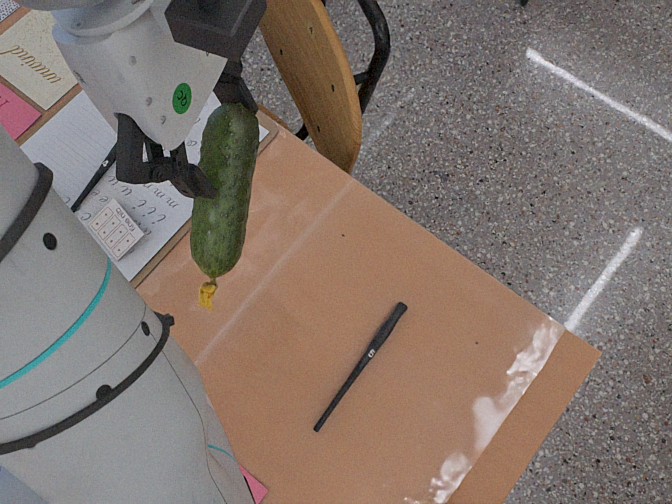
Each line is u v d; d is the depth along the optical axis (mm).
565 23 1813
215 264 512
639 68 1758
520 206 1618
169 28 357
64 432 295
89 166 796
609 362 1479
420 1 1844
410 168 1657
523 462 678
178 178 468
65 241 285
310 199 786
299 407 698
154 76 395
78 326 285
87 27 362
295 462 678
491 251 1575
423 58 1776
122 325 307
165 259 759
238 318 733
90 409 293
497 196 1628
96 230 762
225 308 737
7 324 264
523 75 1754
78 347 286
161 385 325
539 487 1386
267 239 767
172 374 335
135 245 758
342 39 1799
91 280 294
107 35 362
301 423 692
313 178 796
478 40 1796
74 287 284
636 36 1795
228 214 504
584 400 1449
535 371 712
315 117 972
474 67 1765
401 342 723
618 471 1398
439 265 755
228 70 478
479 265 1562
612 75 1752
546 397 702
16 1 343
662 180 1641
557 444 1416
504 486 670
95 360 293
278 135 818
